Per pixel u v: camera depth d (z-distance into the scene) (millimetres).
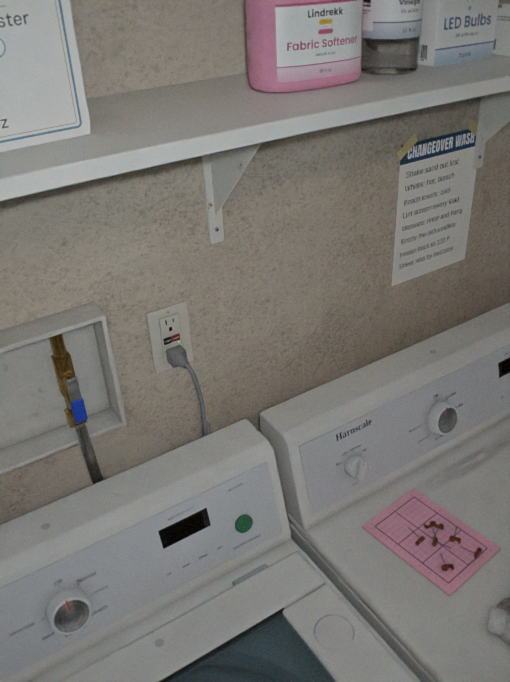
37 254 853
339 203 1105
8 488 988
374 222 1171
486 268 1424
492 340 1227
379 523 1073
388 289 1273
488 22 898
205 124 652
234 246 1024
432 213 1246
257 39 743
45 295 885
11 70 573
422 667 880
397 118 1093
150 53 819
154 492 921
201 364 1093
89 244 888
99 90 805
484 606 932
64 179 559
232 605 921
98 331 929
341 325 1243
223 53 873
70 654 888
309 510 1062
